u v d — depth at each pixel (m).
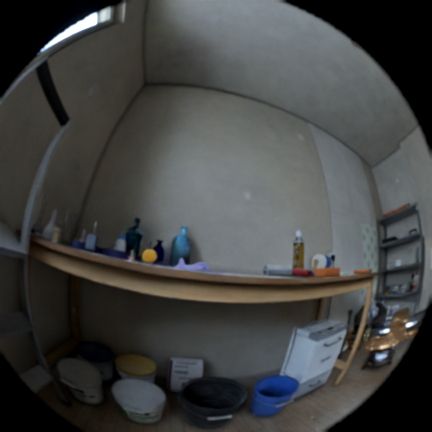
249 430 0.245
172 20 0.477
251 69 1.061
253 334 0.927
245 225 1.087
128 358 0.696
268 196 1.163
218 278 0.430
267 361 0.882
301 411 0.282
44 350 0.362
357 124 1.146
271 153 1.271
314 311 1.014
